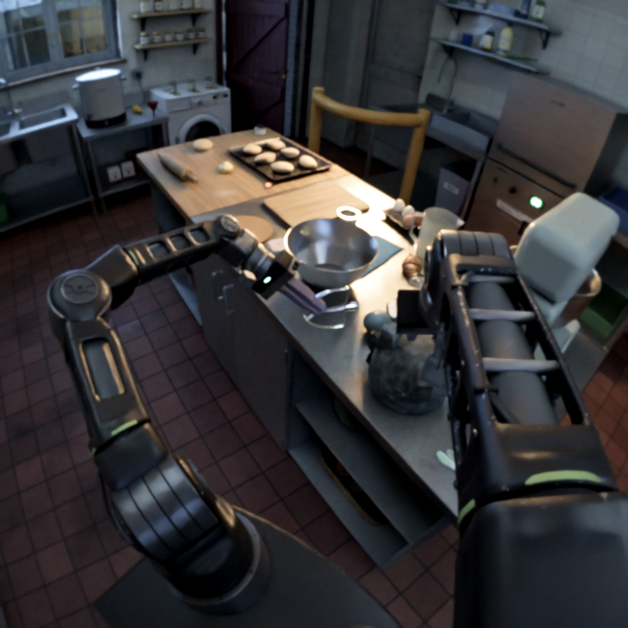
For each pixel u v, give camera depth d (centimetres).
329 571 51.4
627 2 151.0
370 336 86.6
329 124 435.9
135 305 224.9
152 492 37.8
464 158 310.3
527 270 69.4
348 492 131.5
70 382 180.8
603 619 8.4
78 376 42.8
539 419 15.7
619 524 10.1
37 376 180.5
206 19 293.5
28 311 213.4
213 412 178.3
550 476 12.1
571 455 12.6
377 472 114.4
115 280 53.9
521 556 10.5
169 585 45.6
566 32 192.9
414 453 75.6
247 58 298.4
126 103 302.1
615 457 168.2
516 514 11.4
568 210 71.4
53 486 141.1
